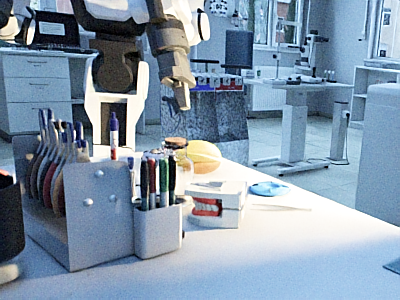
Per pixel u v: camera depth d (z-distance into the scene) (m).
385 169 2.799
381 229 0.855
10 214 0.496
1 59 3.727
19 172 0.683
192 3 1.364
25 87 3.876
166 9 1.066
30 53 3.830
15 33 1.330
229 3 4.644
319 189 3.546
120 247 0.643
